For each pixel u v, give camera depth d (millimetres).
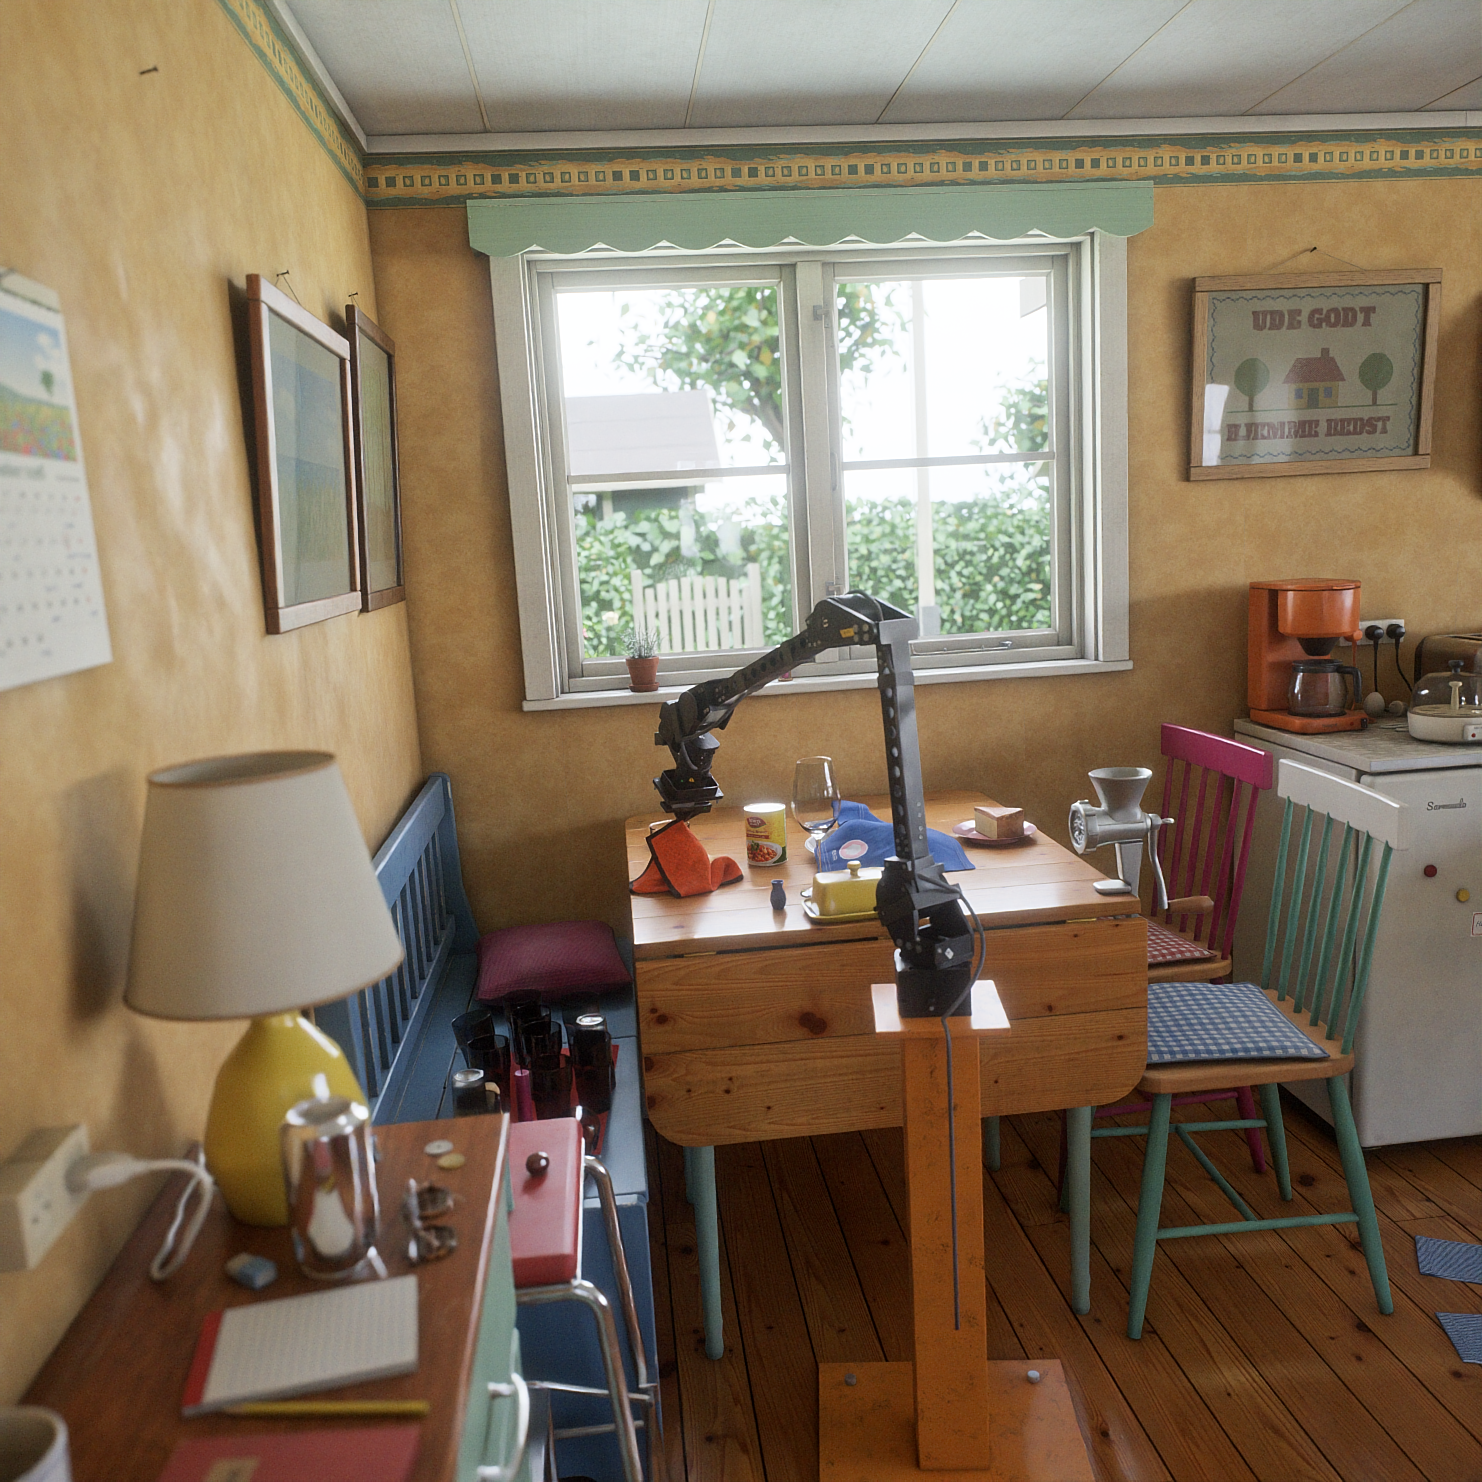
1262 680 2869
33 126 1036
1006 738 2969
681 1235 2499
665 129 2660
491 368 2710
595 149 2663
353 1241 984
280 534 1680
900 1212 2538
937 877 1746
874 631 1698
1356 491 2969
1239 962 3045
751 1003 1951
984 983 1834
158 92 1356
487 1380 1007
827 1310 2236
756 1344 2153
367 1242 994
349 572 2132
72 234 1100
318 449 1913
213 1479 763
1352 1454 1833
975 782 2977
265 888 990
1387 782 2460
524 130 2623
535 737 2845
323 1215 971
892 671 1708
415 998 2317
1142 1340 2109
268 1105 1048
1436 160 2866
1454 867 2504
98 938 1048
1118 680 2977
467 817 2857
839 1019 1971
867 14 2119
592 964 2499
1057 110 2685
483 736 2832
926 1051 1724
